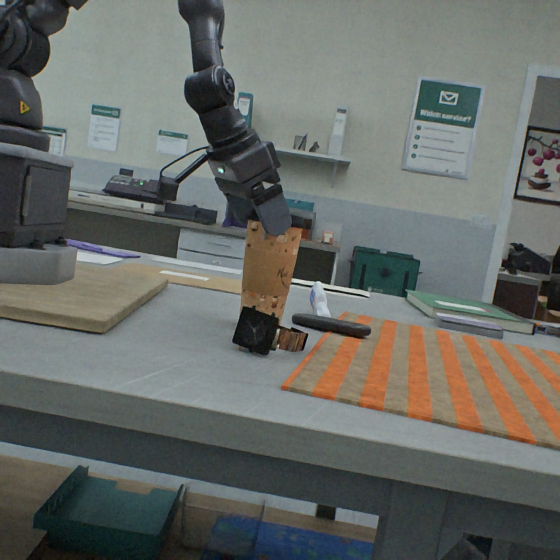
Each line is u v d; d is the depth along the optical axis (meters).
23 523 1.396
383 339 0.967
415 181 4.488
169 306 0.975
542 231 7.822
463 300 1.602
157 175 4.643
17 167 0.824
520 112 4.373
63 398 0.536
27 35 0.870
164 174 4.638
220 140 0.813
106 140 4.645
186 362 0.660
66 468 1.694
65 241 0.979
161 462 0.602
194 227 3.997
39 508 1.339
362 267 4.157
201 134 4.588
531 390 0.777
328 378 0.673
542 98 7.679
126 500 1.566
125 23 4.562
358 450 0.518
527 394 0.751
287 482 0.593
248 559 1.398
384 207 4.524
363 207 4.536
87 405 0.534
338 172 4.529
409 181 4.492
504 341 1.188
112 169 4.668
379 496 0.586
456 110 4.414
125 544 1.313
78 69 4.622
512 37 4.344
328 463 0.521
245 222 0.922
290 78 4.498
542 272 7.476
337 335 0.938
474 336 1.189
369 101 4.465
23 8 0.866
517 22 4.333
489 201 4.457
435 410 0.616
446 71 4.402
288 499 2.222
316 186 4.551
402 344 0.950
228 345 0.772
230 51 4.516
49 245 0.954
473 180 4.454
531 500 0.509
